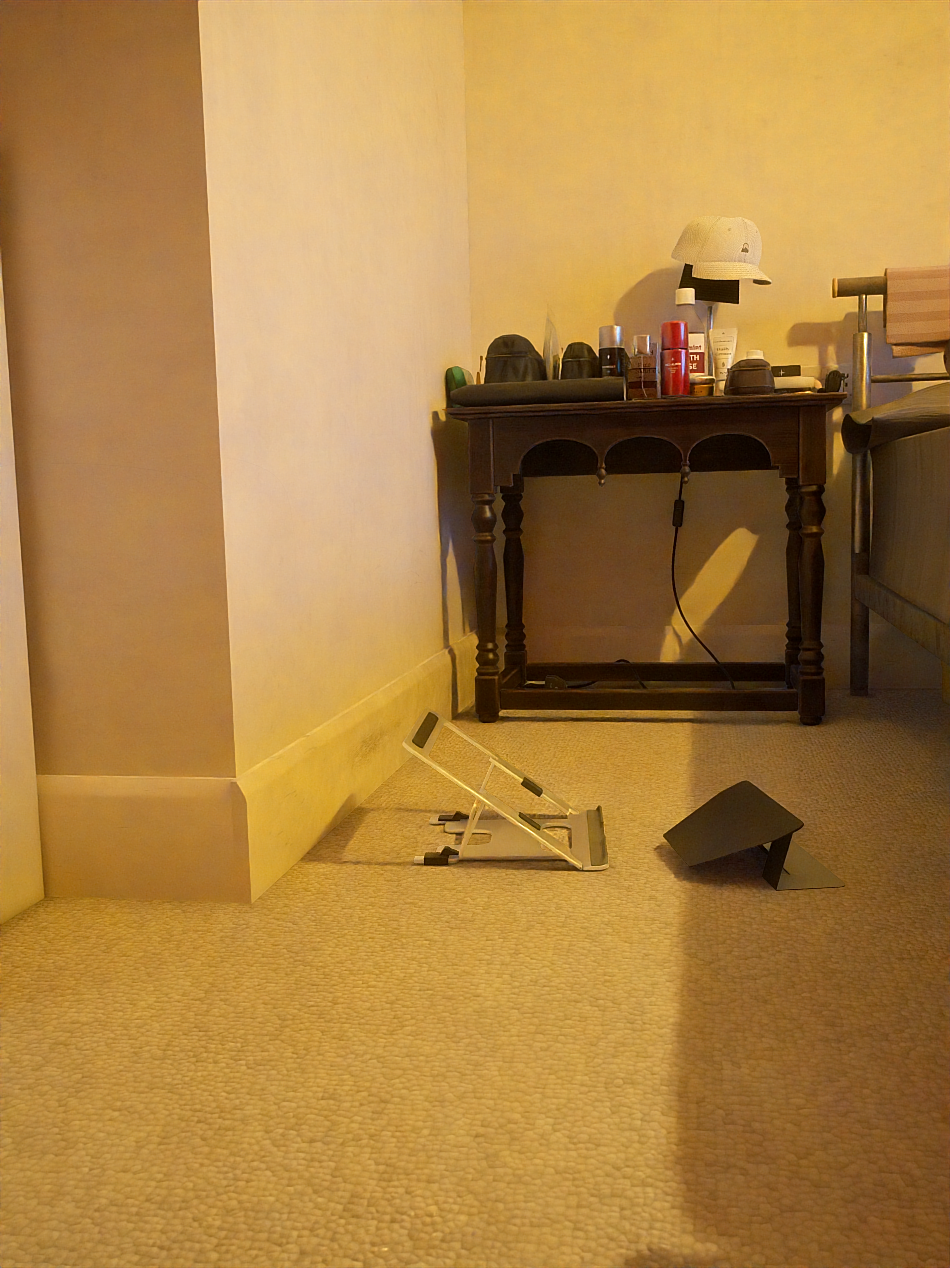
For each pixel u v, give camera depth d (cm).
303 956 123.3
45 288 137.7
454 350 264.8
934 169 261.9
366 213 196.0
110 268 136.0
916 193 263.1
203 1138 88.6
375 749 192.6
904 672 273.2
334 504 178.2
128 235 135.2
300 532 163.1
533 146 276.5
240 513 142.0
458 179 270.2
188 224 133.8
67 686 142.8
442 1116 90.8
